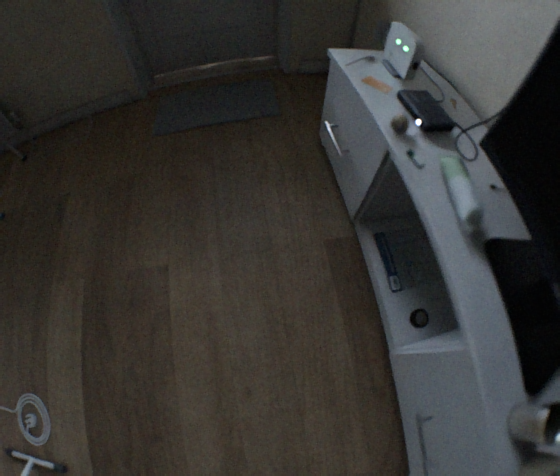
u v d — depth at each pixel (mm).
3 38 661
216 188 1036
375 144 607
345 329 797
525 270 374
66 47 900
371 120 575
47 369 732
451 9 506
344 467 612
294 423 681
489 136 403
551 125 251
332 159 966
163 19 1127
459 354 385
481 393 306
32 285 875
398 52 593
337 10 1033
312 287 859
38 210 1041
